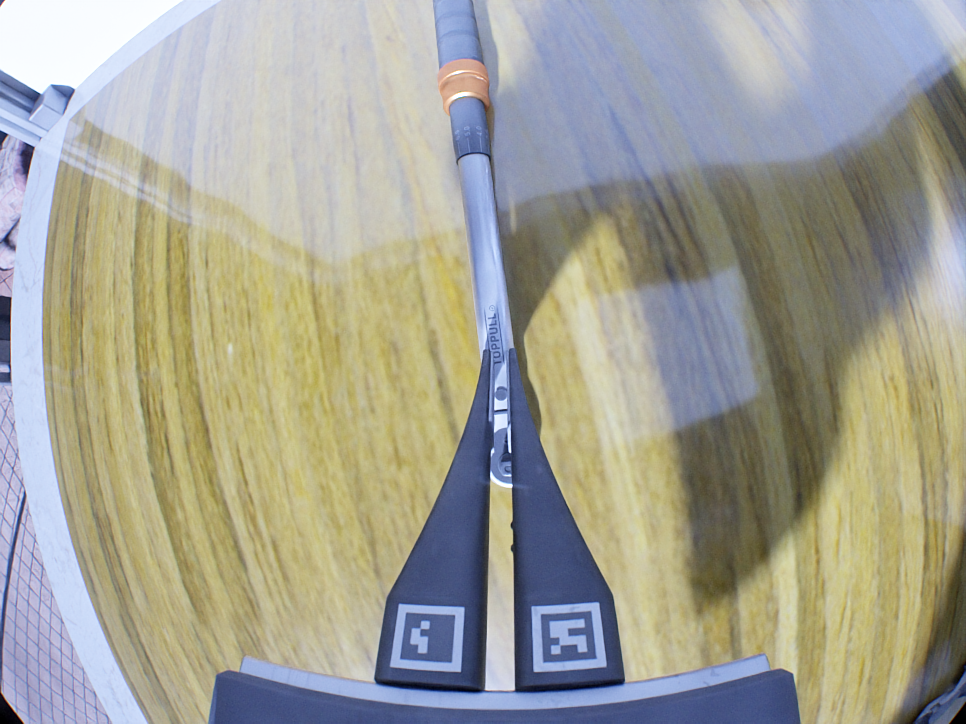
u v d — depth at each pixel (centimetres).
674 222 19.5
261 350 21.7
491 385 15.9
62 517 23.8
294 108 23.1
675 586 17.9
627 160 20.0
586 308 19.7
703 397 18.6
